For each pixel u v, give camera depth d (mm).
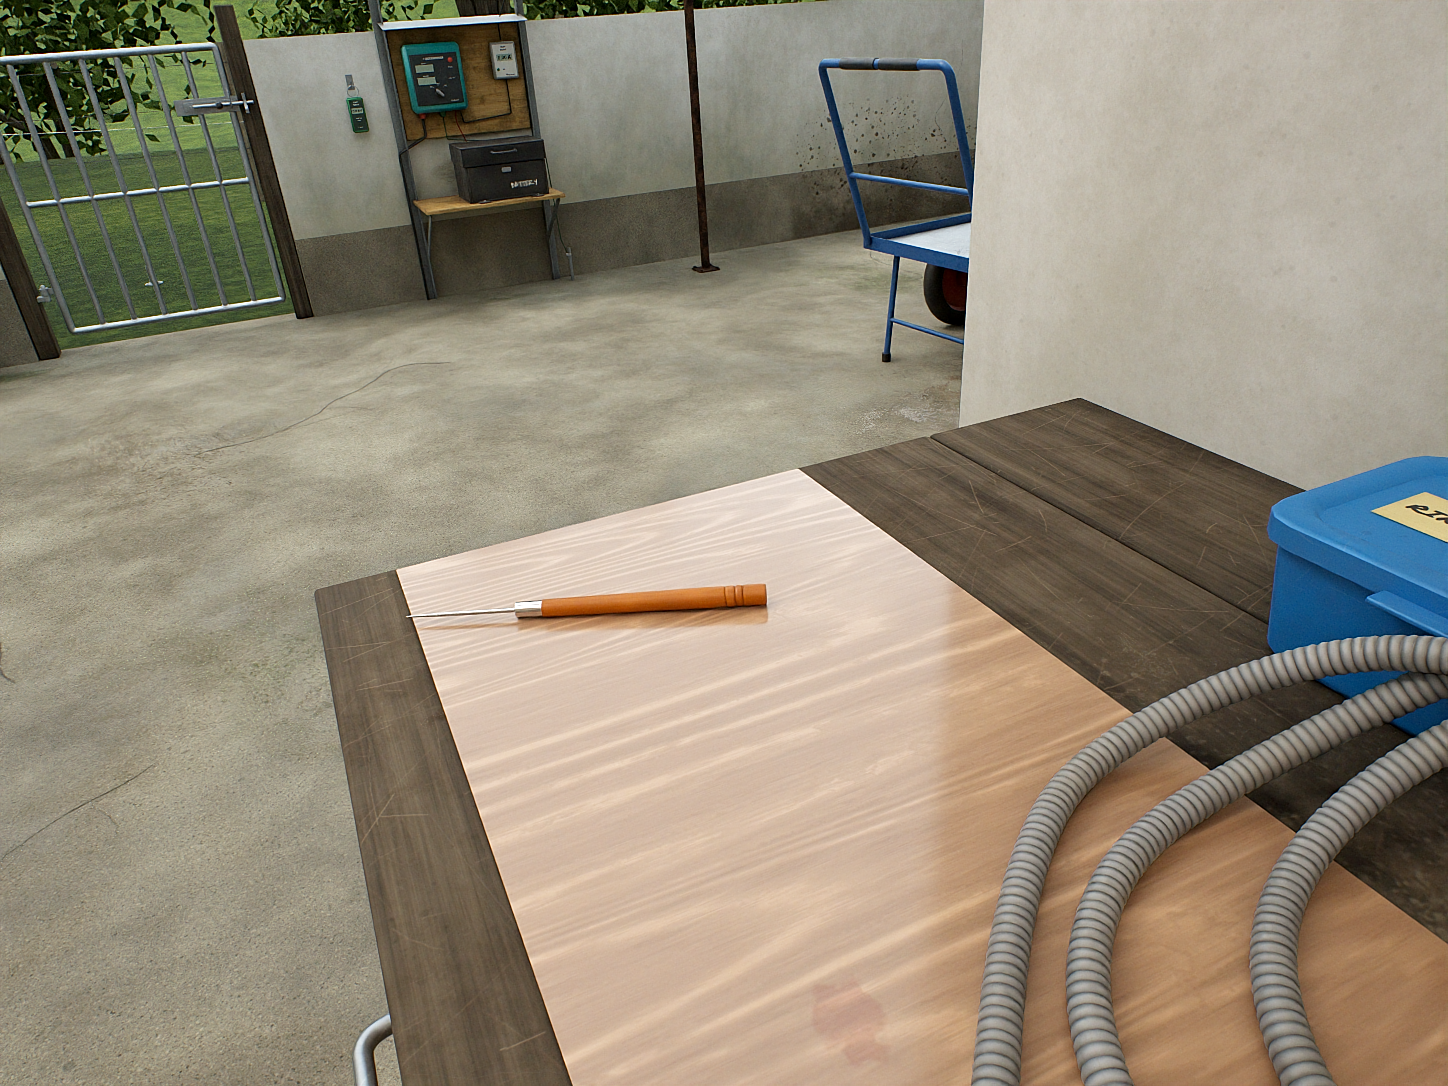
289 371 3838
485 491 2743
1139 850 347
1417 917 334
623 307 4381
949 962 327
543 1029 317
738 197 5180
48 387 3843
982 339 870
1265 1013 293
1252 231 605
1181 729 425
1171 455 669
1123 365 728
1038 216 770
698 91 4533
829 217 5451
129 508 2785
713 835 383
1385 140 522
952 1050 299
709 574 560
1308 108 555
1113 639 486
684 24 4704
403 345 4060
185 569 2441
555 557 589
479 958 342
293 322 4494
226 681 2003
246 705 1927
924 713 441
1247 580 526
